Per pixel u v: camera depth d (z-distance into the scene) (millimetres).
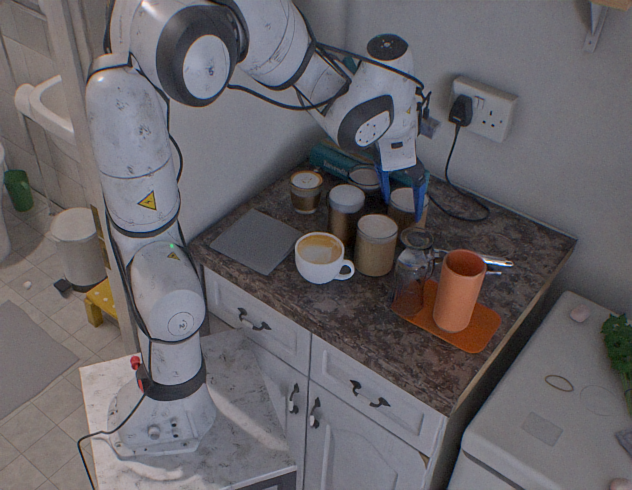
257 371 1365
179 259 984
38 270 2780
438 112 1496
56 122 1896
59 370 2416
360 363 1264
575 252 1459
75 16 983
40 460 2162
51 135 2009
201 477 1197
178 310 946
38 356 2459
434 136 1215
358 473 1494
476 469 1214
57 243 2553
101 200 1216
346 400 1365
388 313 1274
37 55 2487
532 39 1274
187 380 1156
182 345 1081
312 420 1452
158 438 1199
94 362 2445
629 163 1280
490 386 1485
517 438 1161
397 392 1237
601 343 1316
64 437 2223
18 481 2109
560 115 1318
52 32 1045
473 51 1365
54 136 1992
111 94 791
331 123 1081
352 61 1419
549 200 1433
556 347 1307
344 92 1035
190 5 761
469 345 1216
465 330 1241
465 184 1552
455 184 1561
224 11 777
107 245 1300
